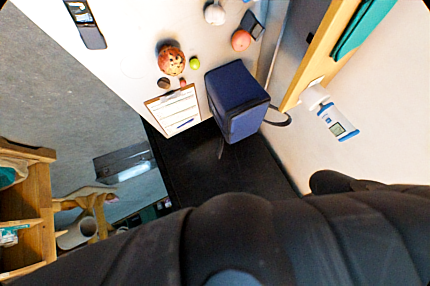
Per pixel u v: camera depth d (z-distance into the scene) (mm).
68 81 1263
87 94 1419
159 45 470
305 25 453
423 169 356
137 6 373
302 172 885
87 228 2902
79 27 349
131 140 2306
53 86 1249
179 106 746
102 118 1724
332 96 478
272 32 550
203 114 911
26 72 1105
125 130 2059
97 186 3107
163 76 569
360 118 430
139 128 2153
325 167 671
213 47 558
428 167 346
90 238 2693
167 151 1143
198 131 1165
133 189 4231
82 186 2838
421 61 283
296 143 800
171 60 450
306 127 664
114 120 1826
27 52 1020
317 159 697
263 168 1028
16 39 949
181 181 1062
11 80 1107
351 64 389
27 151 1548
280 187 979
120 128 1985
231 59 644
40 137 1594
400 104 339
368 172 488
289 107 492
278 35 531
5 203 1542
